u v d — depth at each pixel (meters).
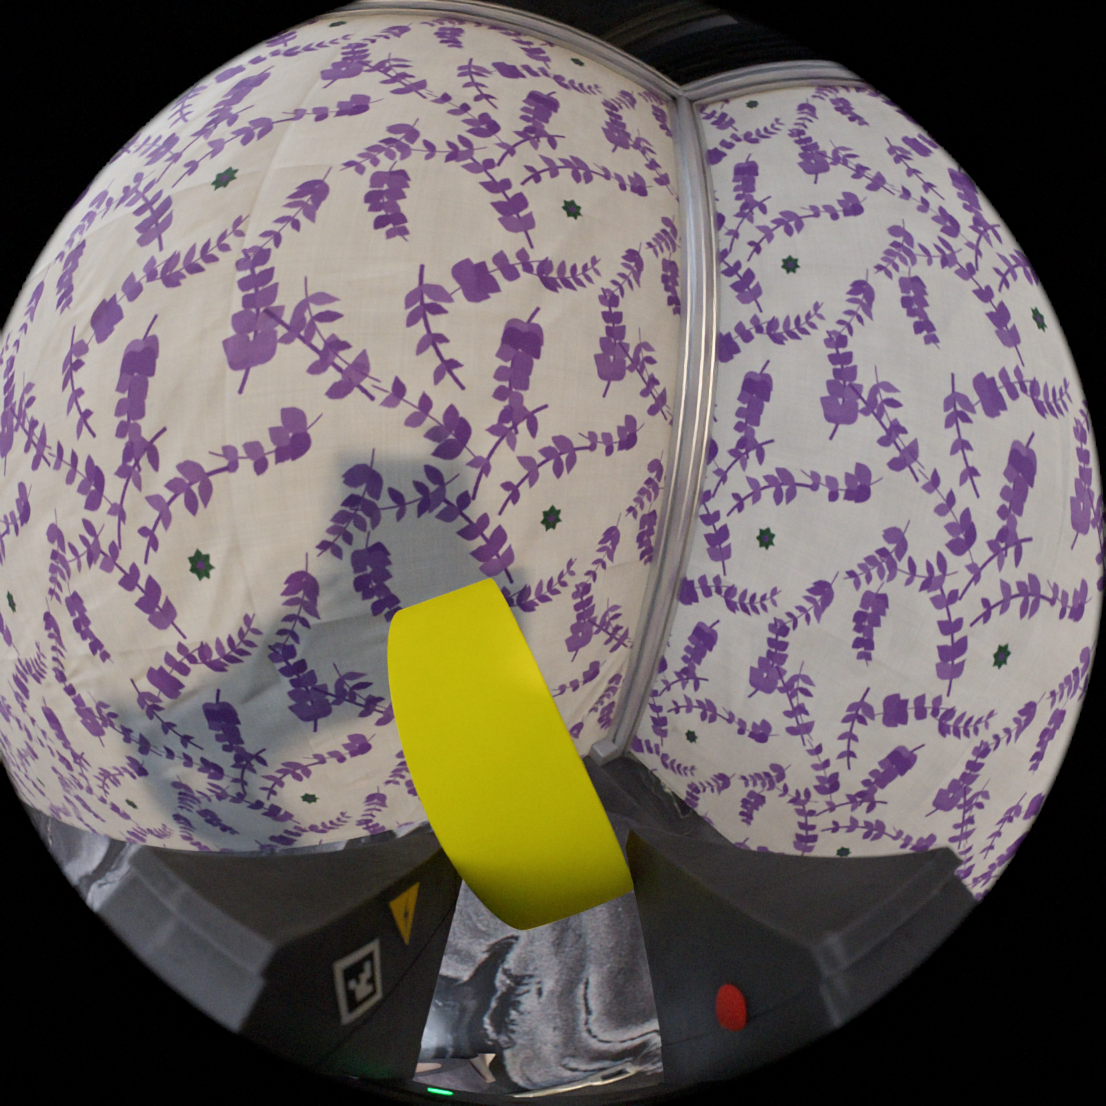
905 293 0.109
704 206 0.213
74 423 0.071
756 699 0.295
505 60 0.086
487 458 0.240
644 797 0.392
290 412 0.165
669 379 0.301
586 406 0.266
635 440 0.304
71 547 0.088
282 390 0.157
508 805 0.062
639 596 0.384
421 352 0.192
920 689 0.146
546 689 0.076
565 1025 0.098
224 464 0.152
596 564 0.330
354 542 0.212
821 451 0.221
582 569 0.323
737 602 0.313
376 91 0.075
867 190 0.079
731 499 0.307
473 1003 0.123
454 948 0.189
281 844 0.246
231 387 0.139
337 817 0.275
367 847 0.051
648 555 0.367
